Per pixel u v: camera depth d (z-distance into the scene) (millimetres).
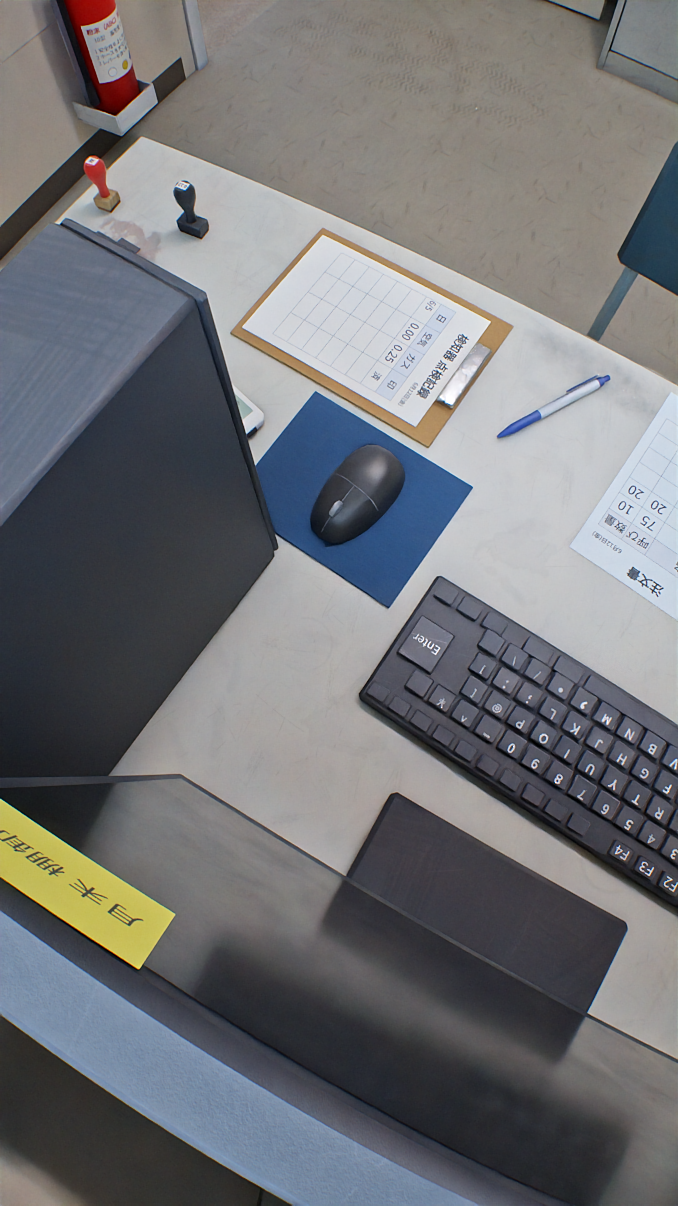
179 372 279
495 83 1726
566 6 1832
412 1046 167
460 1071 166
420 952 296
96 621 349
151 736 540
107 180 710
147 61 1590
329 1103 116
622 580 570
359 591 571
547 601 566
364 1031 160
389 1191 109
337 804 523
